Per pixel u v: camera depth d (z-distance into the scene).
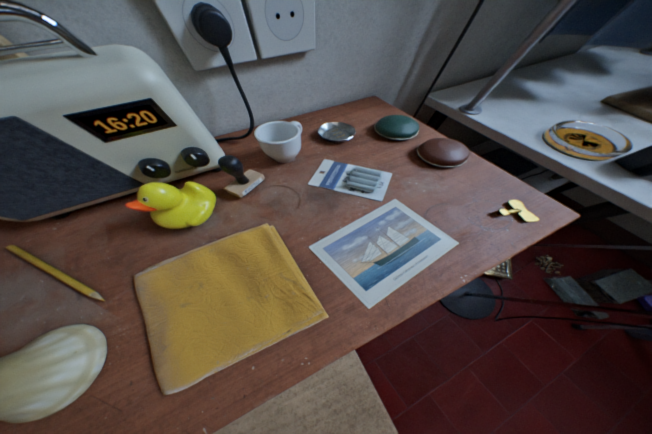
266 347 0.166
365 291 0.190
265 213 0.240
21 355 0.138
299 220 0.235
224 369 0.158
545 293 0.844
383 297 0.187
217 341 0.160
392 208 0.243
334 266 0.203
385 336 0.760
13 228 0.230
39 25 0.122
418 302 0.185
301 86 0.312
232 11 0.195
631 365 0.710
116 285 0.194
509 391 0.672
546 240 0.979
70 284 0.189
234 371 0.158
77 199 0.208
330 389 0.354
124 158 0.191
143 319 0.178
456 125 0.715
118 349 0.166
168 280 0.187
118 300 0.187
